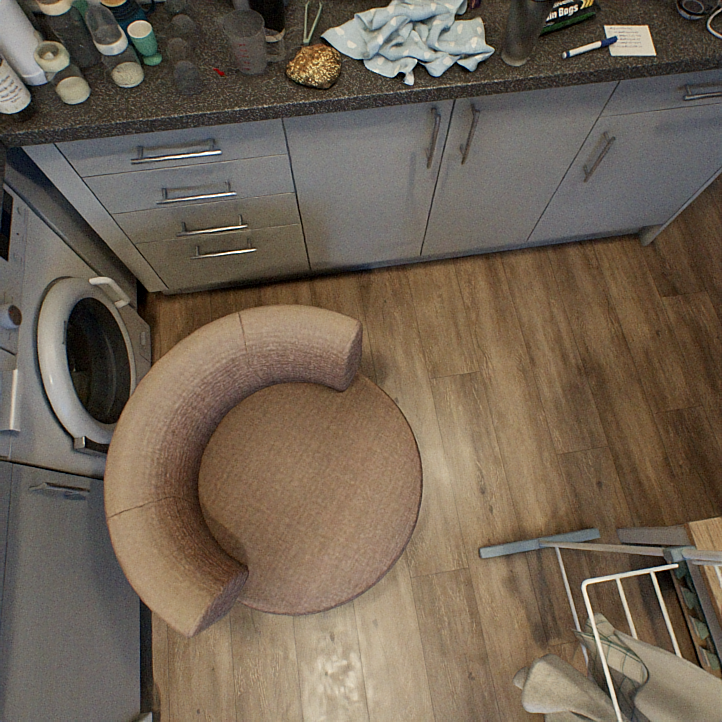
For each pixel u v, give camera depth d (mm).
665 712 630
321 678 1473
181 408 1133
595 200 1619
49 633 989
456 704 1457
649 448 1717
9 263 1040
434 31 1017
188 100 1021
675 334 1861
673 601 1559
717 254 1979
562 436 1725
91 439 1216
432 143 1193
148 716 1322
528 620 1534
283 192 1337
